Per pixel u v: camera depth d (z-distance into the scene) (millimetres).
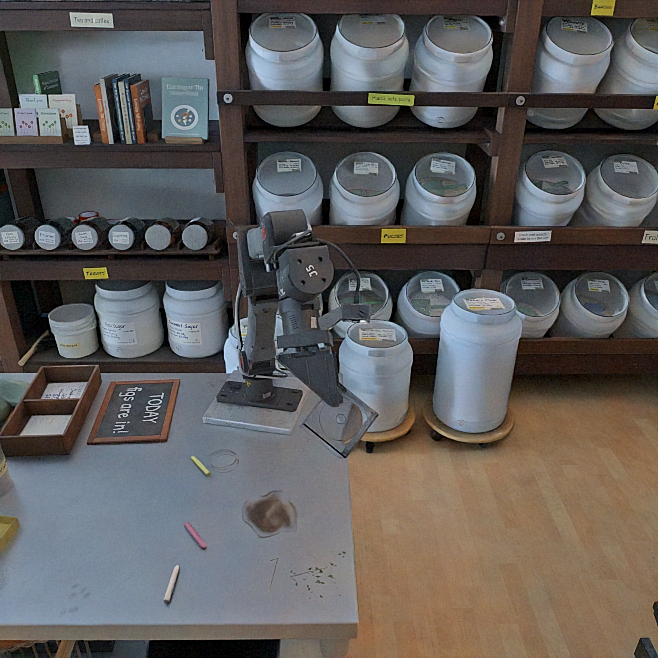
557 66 2268
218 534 1082
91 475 1210
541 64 2303
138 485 1187
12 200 3087
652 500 2415
